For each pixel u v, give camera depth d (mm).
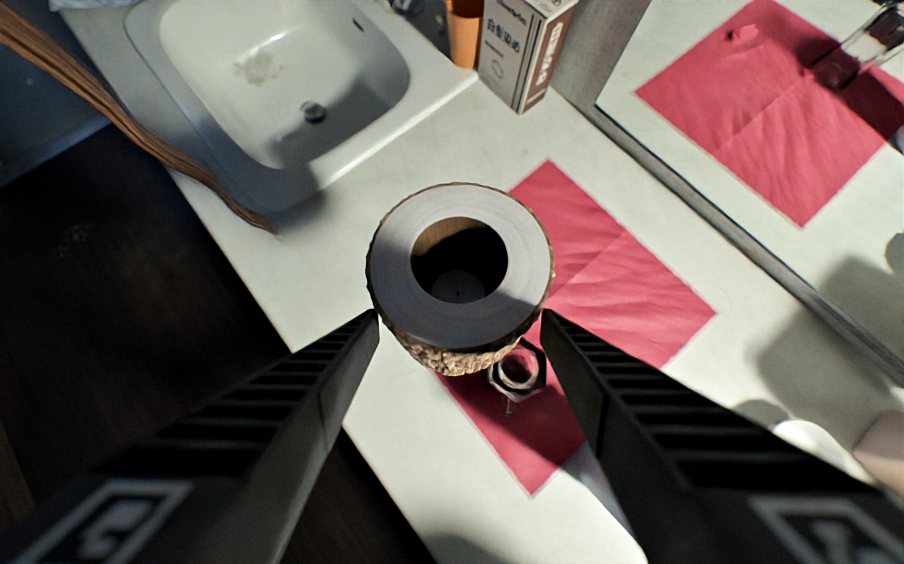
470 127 518
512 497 381
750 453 73
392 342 432
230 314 1238
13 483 1100
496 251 184
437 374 419
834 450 364
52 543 56
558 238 465
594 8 405
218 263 1294
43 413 1158
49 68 149
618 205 477
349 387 129
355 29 640
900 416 376
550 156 501
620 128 476
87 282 1285
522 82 467
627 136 473
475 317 152
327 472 1088
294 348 433
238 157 503
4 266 1310
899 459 342
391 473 391
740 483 73
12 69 1571
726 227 452
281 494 81
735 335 425
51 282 1288
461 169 499
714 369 414
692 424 89
